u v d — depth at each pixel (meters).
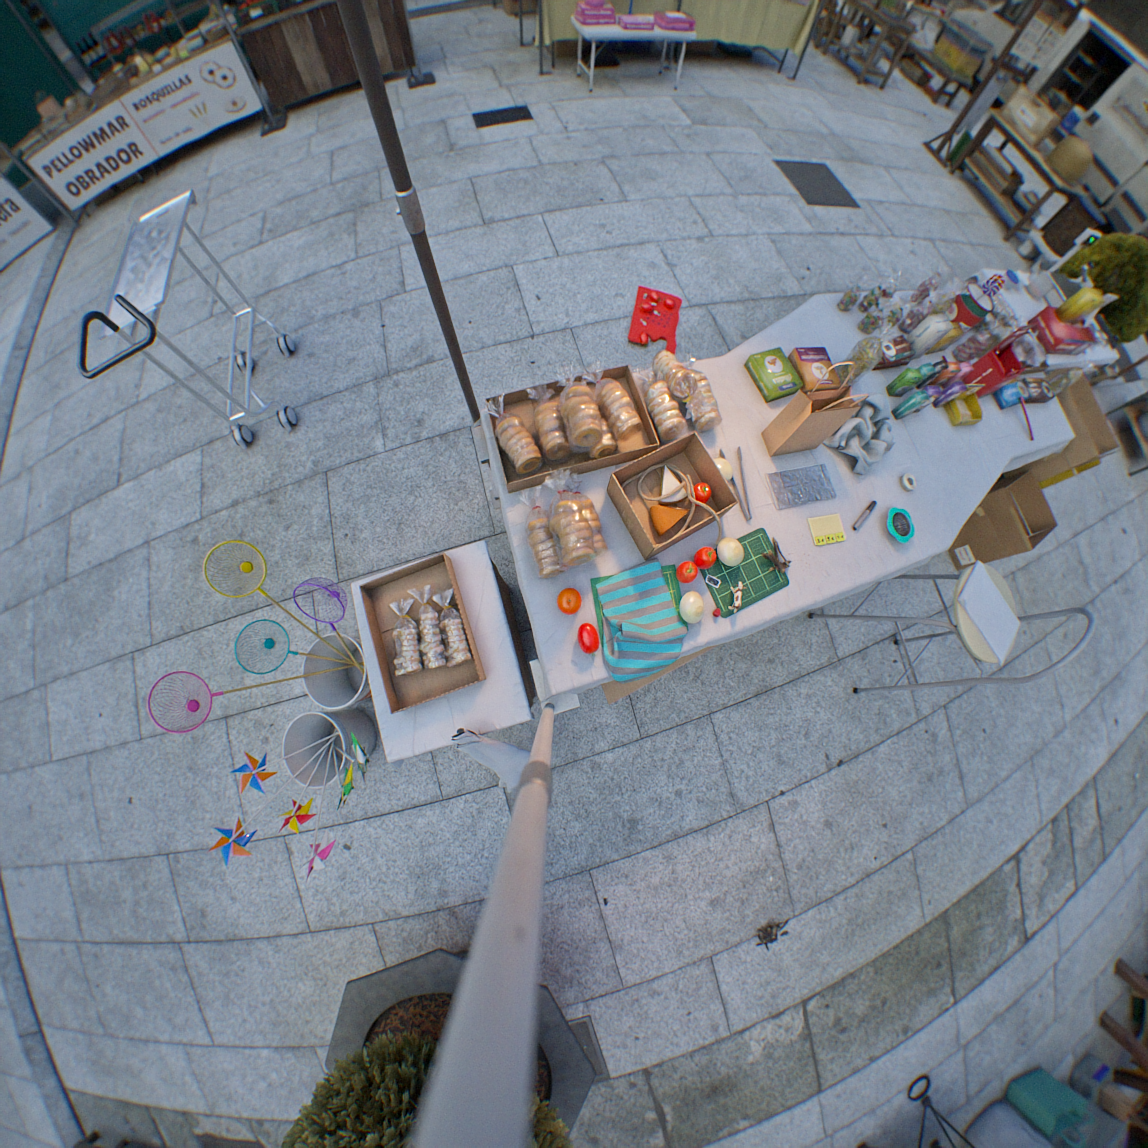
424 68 2.810
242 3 1.755
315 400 1.972
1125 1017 1.224
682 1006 1.429
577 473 1.078
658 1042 1.390
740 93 2.827
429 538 1.828
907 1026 1.370
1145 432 1.937
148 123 2.068
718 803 1.623
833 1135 1.237
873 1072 1.318
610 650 0.985
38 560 1.738
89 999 1.232
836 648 1.771
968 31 2.374
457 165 2.407
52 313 2.170
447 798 1.606
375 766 1.617
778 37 2.632
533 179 2.375
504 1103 0.077
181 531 1.802
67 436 1.918
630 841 1.586
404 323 2.078
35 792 1.460
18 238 2.118
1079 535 1.967
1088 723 1.702
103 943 1.325
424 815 1.584
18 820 1.410
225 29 1.786
